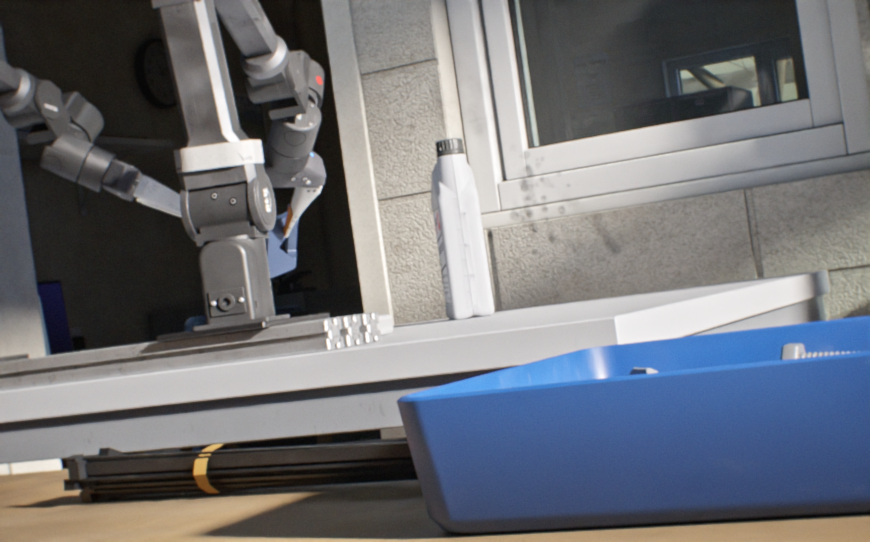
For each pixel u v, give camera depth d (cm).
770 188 224.4
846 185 219.4
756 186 231.4
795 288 189.7
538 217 248.1
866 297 218.9
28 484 72.6
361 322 144.8
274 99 170.0
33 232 442.8
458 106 253.5
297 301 460.6
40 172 449.0
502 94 252.0
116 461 58.3
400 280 253.7
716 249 228.7
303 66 175.5
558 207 246.4
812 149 227.2
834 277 220.9
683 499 36.1
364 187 255.0
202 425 144.0
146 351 146.7
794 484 34.9
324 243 595.7
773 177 230.1
